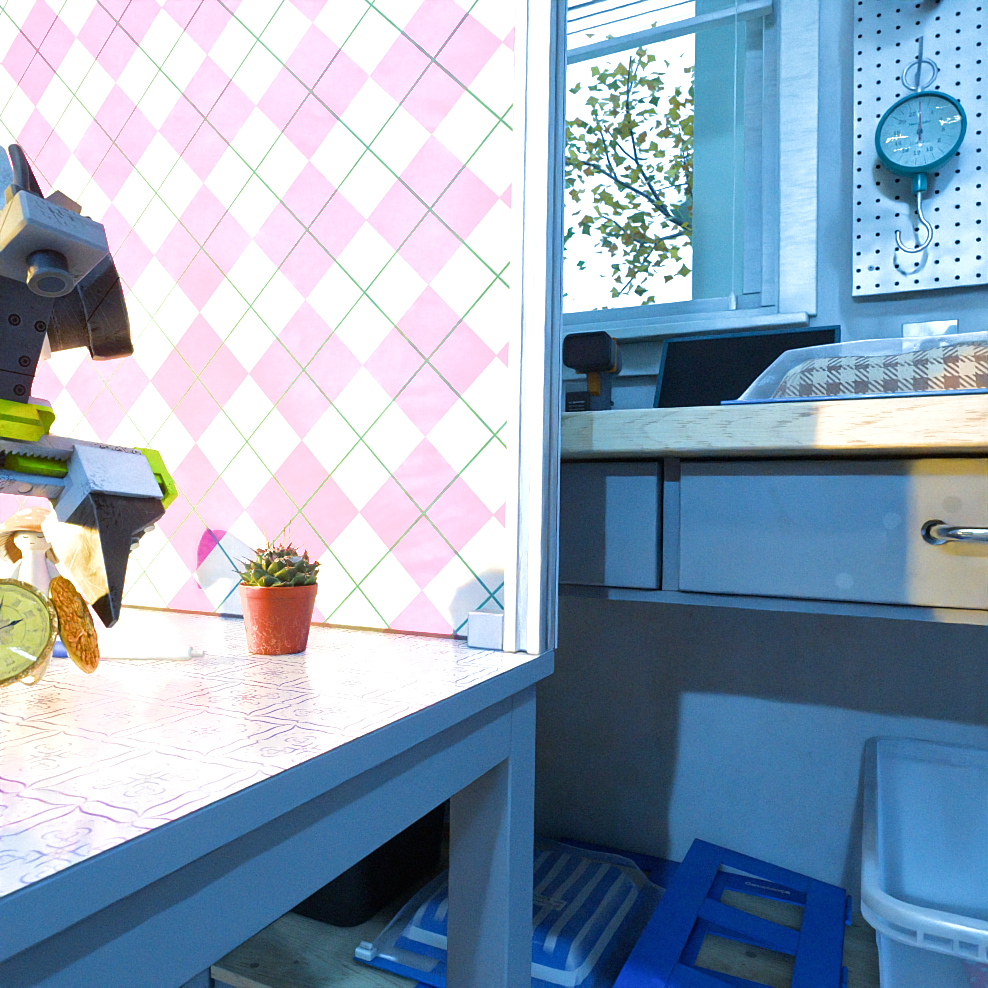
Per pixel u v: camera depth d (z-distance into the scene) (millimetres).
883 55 1148
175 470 746
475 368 615
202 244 741
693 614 1267
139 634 611
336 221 676
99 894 227
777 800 1201
